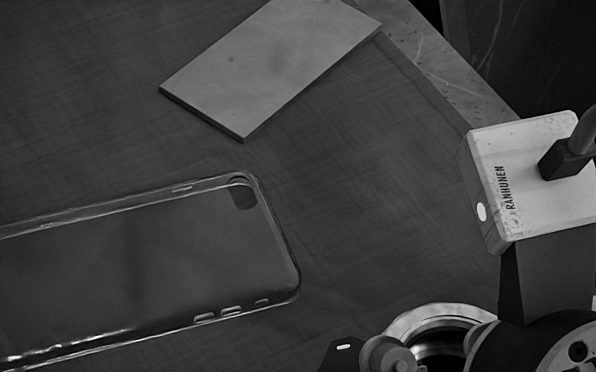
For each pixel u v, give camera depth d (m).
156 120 0.692
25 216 0.651
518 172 0.460
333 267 0.638
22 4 0.740
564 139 0.446
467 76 0.720
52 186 0.663
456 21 0.983
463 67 0.724
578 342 0.436
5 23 0.731
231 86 0.702
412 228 0.654
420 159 0.682
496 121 0.701
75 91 0.702
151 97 0.701
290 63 0.713
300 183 0.669
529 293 0.463
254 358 0.606
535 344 0.450
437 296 0.630
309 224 0.654
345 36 0.727
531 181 0.459
